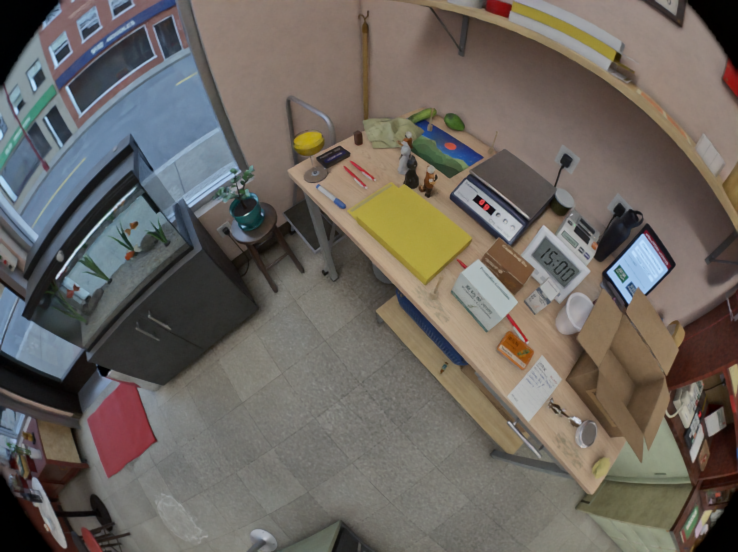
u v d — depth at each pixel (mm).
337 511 1084
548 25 321
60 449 697
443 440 1257
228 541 921
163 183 2214
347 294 1633
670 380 450
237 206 1183
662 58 188
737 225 139
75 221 500
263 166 1316
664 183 427
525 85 660
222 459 1186
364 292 1637
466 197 788
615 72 321
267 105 1056
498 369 611
